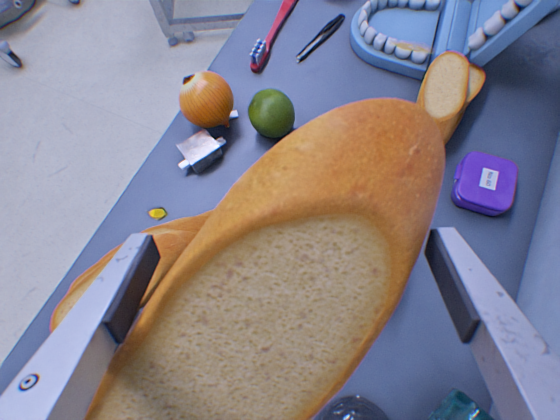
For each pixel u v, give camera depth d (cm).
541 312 38.8
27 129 155.5
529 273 44.4
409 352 43.3
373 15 60.6
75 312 8.5
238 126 56.8
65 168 147.2
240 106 58.2
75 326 8.2
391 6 60.7
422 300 45.4
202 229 9.2
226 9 175.9
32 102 160.8
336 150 8.6
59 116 157.2
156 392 9.9
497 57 58.8
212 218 9.2
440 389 41.7
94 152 149.4
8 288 129.8
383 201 8.3
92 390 8.0
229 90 51.7
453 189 49.4
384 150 8.7
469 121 54.7
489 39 49.5
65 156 149.4
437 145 9.5
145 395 9.9
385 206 8.3
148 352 9.4
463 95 49.3
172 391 9.9
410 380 42.2
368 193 8.2
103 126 154.0
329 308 9.2
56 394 7.0
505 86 56.7
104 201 140.7
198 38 169.9
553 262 40.6
